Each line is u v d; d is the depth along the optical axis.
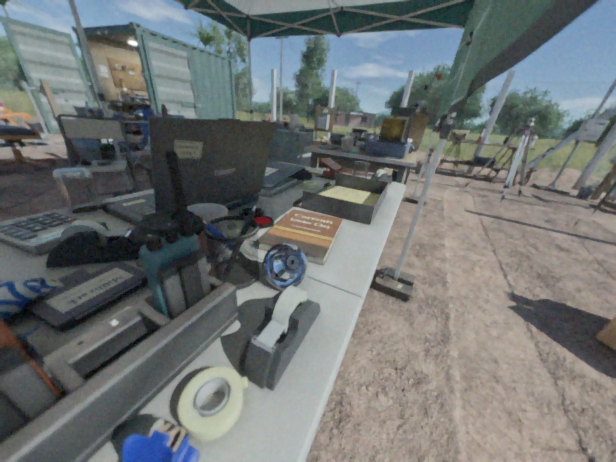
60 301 0.300
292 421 0.216
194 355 0.252
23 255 0.400
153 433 0.165
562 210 3.580
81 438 0.169
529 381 1.046
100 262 0.399
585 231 2.834
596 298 1.644
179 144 0.413
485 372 1.065
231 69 7.313
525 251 2.212
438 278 1.695
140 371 0.197
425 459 0.771
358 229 0.608
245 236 0.328
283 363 0.242
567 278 1.846
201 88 6.592
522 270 1.896
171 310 0.246
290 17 3.173
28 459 0.144
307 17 3.086
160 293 0.239
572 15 0.155
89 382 0.176
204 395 0.224
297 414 0.221
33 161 3.170
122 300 0.328
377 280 1.512
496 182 5.185
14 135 2.973
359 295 0.380
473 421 0.883
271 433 0.207
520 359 1.143
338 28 2.981
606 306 1.573
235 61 34.896
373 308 1.366
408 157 1.588
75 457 0.170
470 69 0.663
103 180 3.041
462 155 9.052
